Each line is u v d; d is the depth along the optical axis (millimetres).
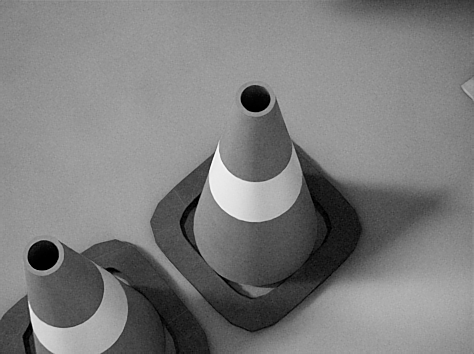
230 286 1718
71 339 1384
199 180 1768
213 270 1712
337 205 1747
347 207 1747
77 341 1393
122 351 1496
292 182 1472
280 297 1695
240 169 1393
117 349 1479
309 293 1702
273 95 1284
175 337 1691
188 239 1747
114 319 1420
